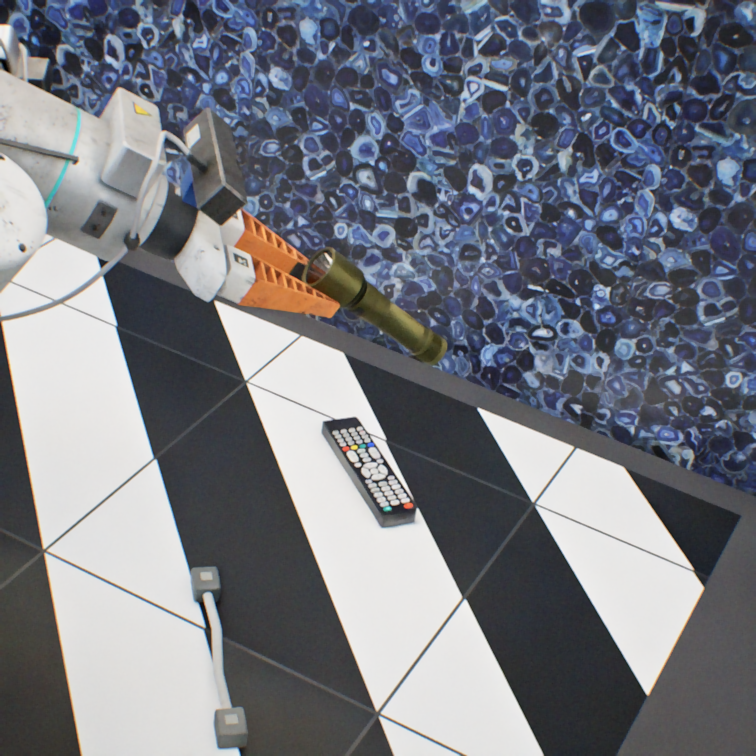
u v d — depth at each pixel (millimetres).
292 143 1876
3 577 1500
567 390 1865
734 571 1685
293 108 1849
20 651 1420
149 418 1758
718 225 1660
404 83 1759
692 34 1568
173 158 1978
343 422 1774
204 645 1463
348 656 1480
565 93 1669
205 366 1866
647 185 1677
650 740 1448
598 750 1425
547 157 1718
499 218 1788
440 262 1860
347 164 1853
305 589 1552
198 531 1603
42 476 1640
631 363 1802
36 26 1977
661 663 1539
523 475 1775
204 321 1952
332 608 1534
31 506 1596
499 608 1573
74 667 1413
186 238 1127
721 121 1600
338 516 1660
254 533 1614
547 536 1685
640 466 1828
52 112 1054
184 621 1486
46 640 1437
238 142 1915
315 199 1902
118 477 1659
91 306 1942
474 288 1855
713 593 1647
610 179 1695
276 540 1610
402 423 1827
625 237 1722
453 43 1703
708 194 1648
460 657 1503
